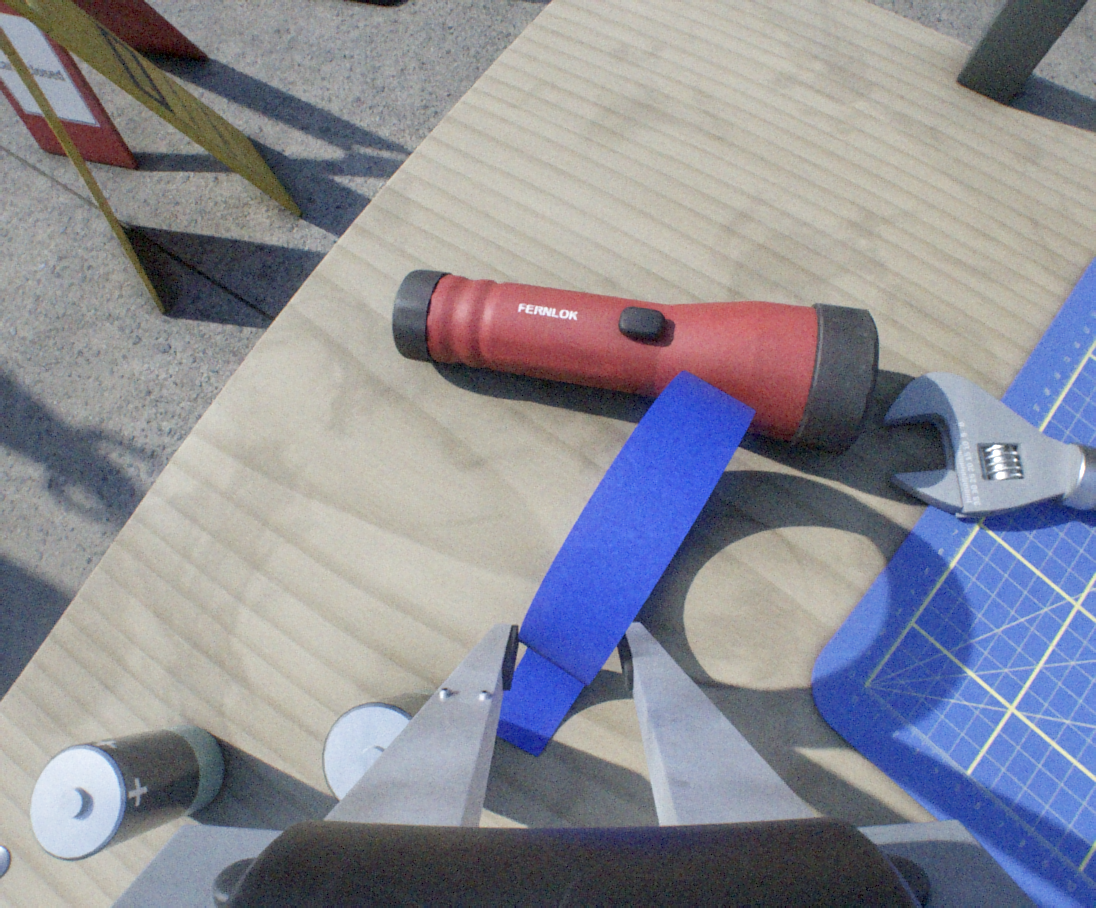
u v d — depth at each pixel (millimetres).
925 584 238
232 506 265
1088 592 233
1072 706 222
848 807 220
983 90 306
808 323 221
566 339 237
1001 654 229
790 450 260
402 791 104
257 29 1447
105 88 1425
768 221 291
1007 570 238
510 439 267
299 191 1287
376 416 273
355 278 293
